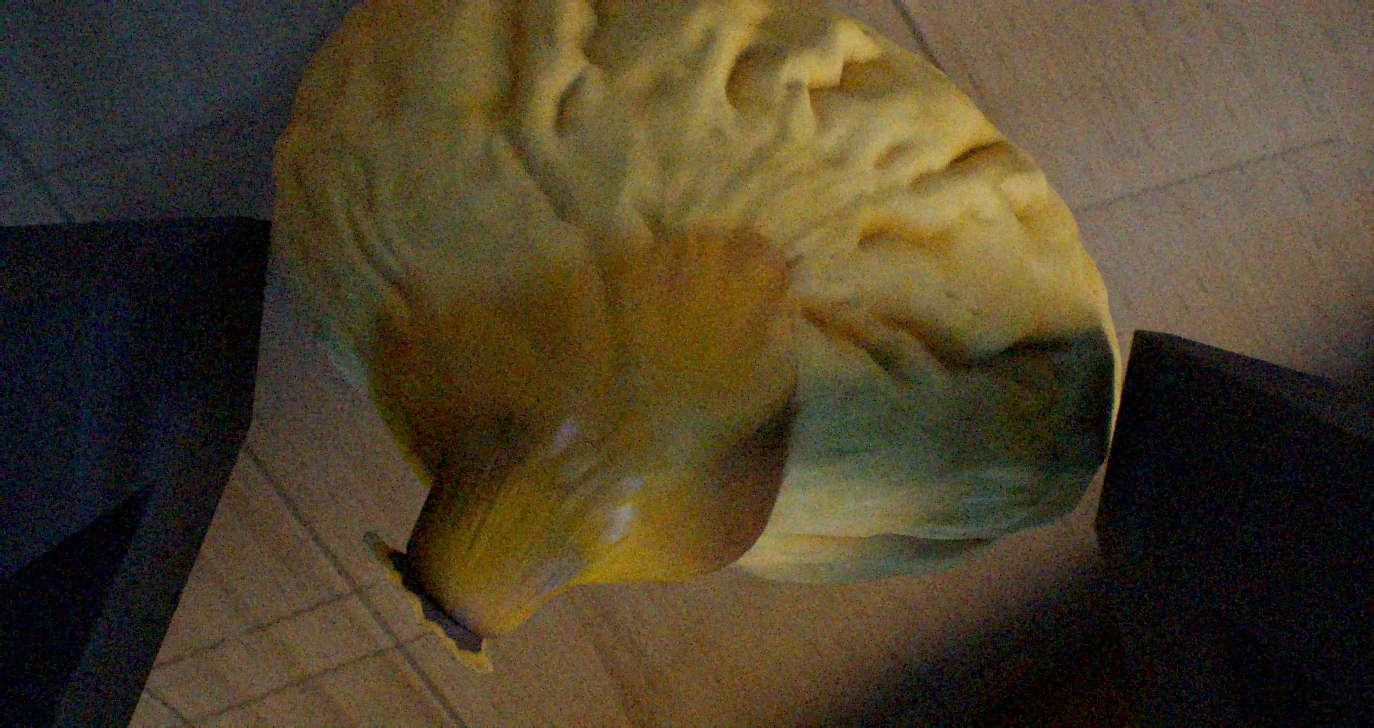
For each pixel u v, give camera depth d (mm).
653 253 113
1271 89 154
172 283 117
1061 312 132
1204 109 154
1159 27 152
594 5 129
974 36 151
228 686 164
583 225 114
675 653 166
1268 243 158
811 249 119
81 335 104
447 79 121
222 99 148
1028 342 132
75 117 148
